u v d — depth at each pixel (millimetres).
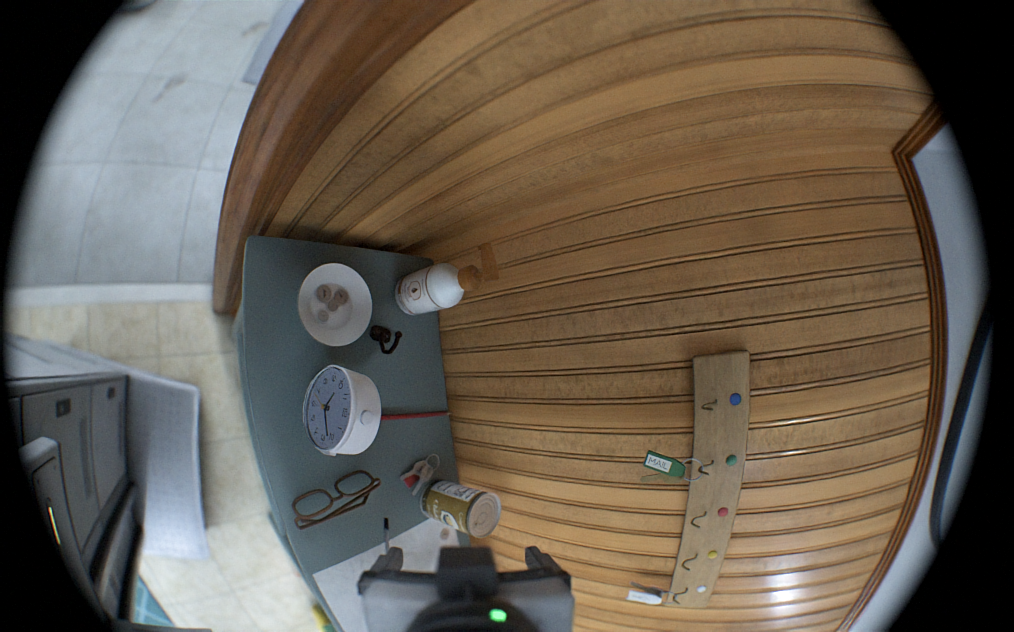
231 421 727
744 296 261
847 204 159
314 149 190
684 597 255
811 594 130
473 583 115
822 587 122
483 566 120
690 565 262
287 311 308
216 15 401
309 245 337
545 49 132
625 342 351
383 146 220
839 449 169
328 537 292
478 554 136
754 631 170
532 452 433
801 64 76
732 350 271
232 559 555
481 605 97
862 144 112
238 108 707
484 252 367
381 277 430
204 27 386
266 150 168
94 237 288
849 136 115
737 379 255
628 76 152
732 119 173
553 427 412
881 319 139
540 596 111
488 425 483
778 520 208
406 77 146
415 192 317
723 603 225
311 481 297
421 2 87
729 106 157
